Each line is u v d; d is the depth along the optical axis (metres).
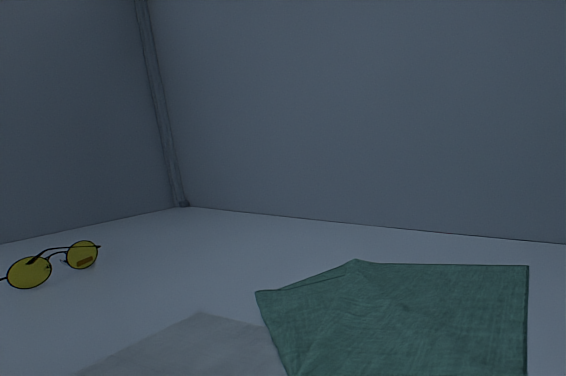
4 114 0.665
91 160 0.796
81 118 0.776
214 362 0.312
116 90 0.835
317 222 0.776
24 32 0.685
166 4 0.844
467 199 0.648
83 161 0.782
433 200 0.674
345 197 0.752
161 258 0.576
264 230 0.725
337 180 0.751
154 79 0.895
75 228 0.771
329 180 0.759
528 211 0.611
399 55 0.639
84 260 0.534
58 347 0.334
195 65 0.847
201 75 0.846
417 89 0.639
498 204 0.628
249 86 0.792
